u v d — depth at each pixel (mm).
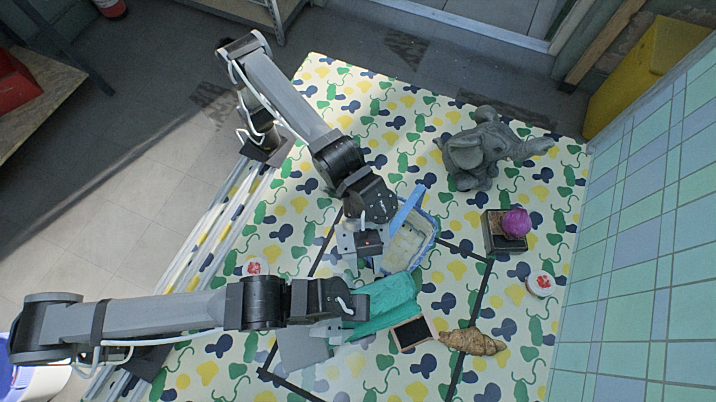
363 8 2364
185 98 2054
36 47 2071
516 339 829
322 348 705
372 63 2166
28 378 1257
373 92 1126
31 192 1807
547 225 944
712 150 584
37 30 2058
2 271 1642
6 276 1632
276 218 951
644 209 696
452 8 2367
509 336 831
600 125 1819
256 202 952
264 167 1014
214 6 2182
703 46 686
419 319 822
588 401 637
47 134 1951
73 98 2052
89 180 1835
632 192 758
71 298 453
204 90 2078
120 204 1781
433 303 862
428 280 884
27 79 1725
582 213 943
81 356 619
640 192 730
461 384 790
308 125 560
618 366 600
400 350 801
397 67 2153
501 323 843
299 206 965
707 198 555
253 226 941
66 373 1445
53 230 1724
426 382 792
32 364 447
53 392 1408
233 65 591
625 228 732
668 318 538
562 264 901
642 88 1543
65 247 1689
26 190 1811
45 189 1814
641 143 798
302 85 1137
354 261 630
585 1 1853
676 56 1471
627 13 1595
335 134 548
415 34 2267
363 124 1076
